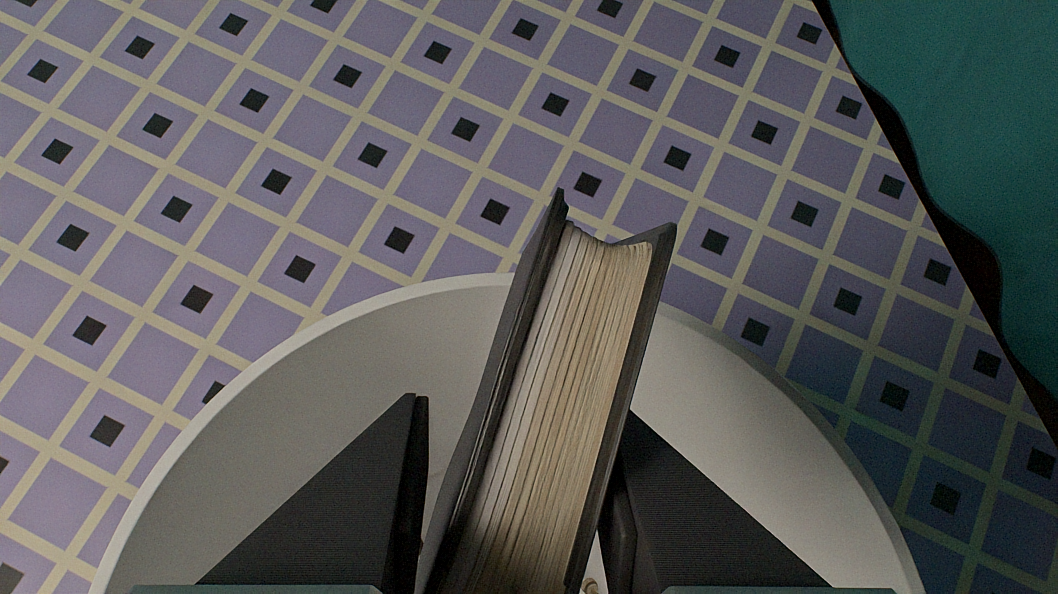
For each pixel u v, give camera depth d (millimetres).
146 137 748
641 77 788
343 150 751
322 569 89
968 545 653
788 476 364
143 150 744
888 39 740
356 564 90
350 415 424
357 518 98
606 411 108
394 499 102
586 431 108
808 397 688
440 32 797
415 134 759
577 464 108
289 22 795
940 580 643
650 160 758
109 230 717
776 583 90
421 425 121
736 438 388
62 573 623
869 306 717
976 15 653
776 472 373
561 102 776
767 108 781
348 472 107
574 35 801
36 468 648
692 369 362
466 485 105
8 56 771
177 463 308
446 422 526
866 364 700
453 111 768
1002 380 699
